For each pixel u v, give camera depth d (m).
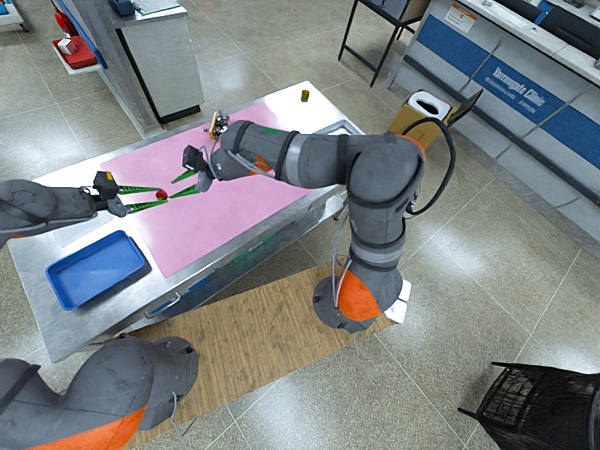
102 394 0.491
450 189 2.587
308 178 0.535
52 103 2.323
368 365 1.698
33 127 2.171
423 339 1.835
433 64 2.679
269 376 0.920
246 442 1.418
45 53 2.612
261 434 1.444
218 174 0.693
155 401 0.693
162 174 1.137
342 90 3.096
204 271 0.999
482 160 2.814
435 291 2.028
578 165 2.191
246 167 0.593
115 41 1.635
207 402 0.858
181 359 0.815
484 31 2.223
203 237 1.028
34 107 2.271
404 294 1.650
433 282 2.063
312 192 1.222
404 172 0.405
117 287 0.895
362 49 3.629
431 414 1.620
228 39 3.234
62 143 2.141
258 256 1.659
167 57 1.959
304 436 1.469
